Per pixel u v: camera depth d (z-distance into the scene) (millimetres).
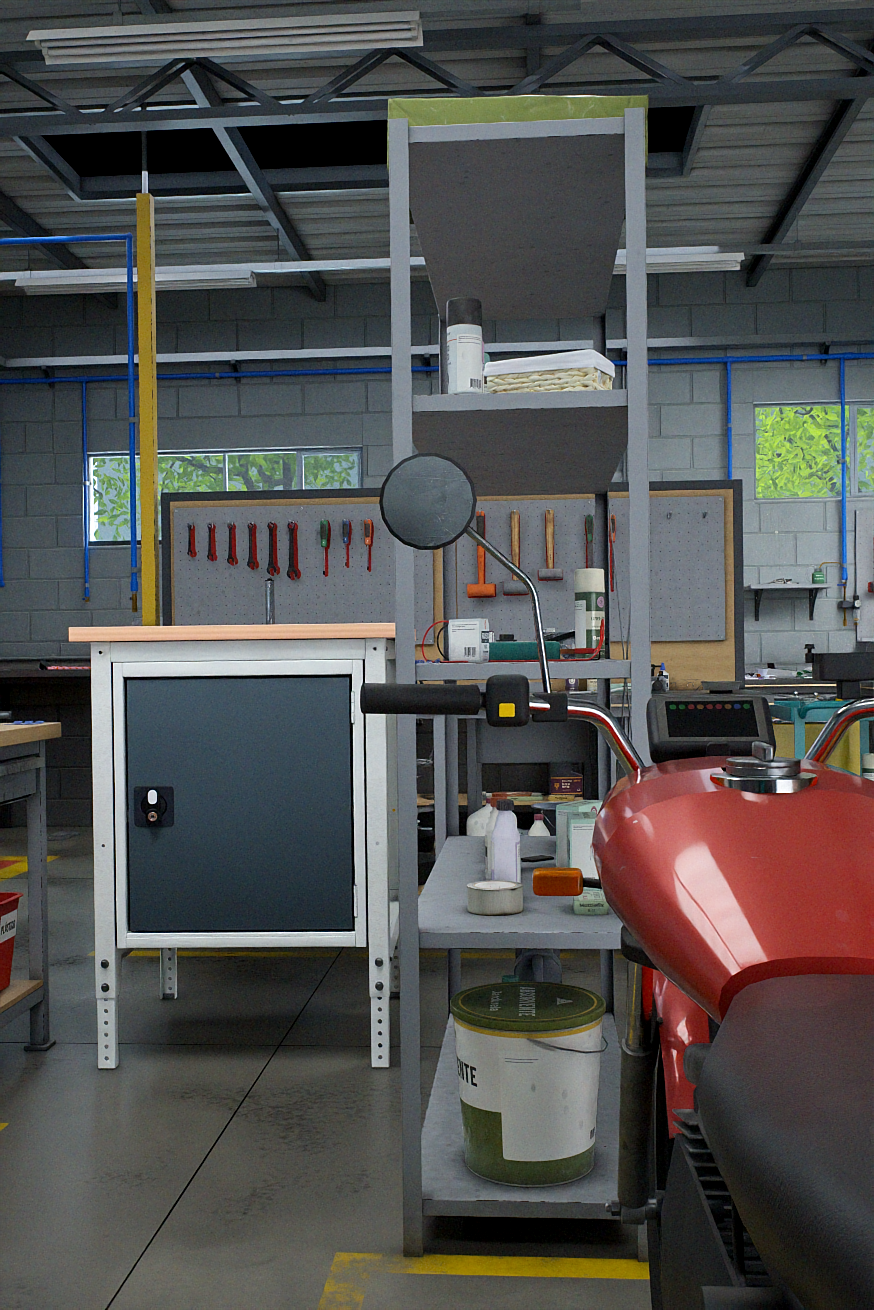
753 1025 729
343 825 3257
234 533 5309
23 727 3249
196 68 4935
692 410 7824
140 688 3269
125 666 3263
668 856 1022
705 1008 910
